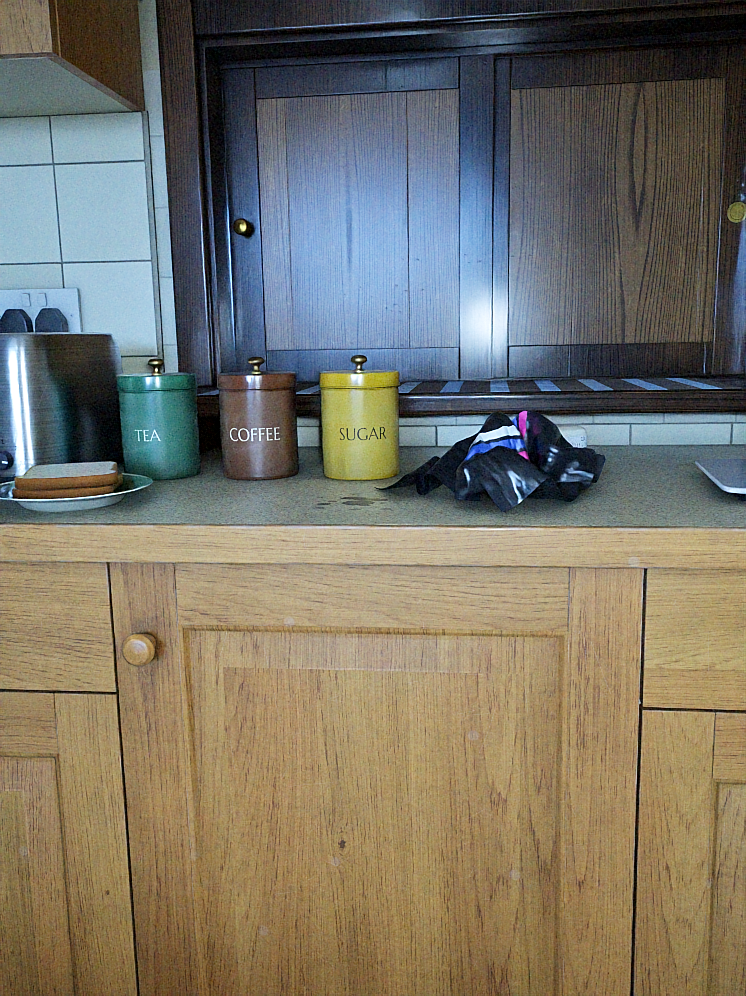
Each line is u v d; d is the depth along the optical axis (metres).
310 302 1.545
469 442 1.076
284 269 1.540
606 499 0.991
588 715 0.914
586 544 0.855
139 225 1.459
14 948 1.046
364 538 0.879
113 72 1.312
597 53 1.439
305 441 1.491
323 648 0.941
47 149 1.454
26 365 1.103
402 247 1.510
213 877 1.005
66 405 1.156
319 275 1.535
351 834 0.970
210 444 1.459
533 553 0.862
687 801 0.918
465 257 1.498
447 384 1.432
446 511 0.942
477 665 0.922
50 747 0.993
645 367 1.517
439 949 0.983
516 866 0.955
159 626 0.951
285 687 0.949
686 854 0.929
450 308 1.519
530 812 0.945
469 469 0.932
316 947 1.000
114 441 1.280
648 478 1.122
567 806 0.934
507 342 1.536
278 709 0.954
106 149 1.442
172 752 0.976
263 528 0.889
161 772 0.982
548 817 0.947
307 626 0.933
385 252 1.515
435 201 1.491
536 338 1.533
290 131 1.498
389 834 0.965
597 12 1.322
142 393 1.158
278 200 1.520
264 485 1.127
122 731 0.979
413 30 1.369
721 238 1.467
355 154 1.492
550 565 0.863
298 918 0.996
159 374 1.198
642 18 1.330
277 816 0.977
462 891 0.967
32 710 0.987
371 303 1.533
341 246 1.522
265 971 1.013
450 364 1.532
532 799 0.942
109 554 0.913
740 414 1.412
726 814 0.924
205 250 1.448
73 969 1.043
